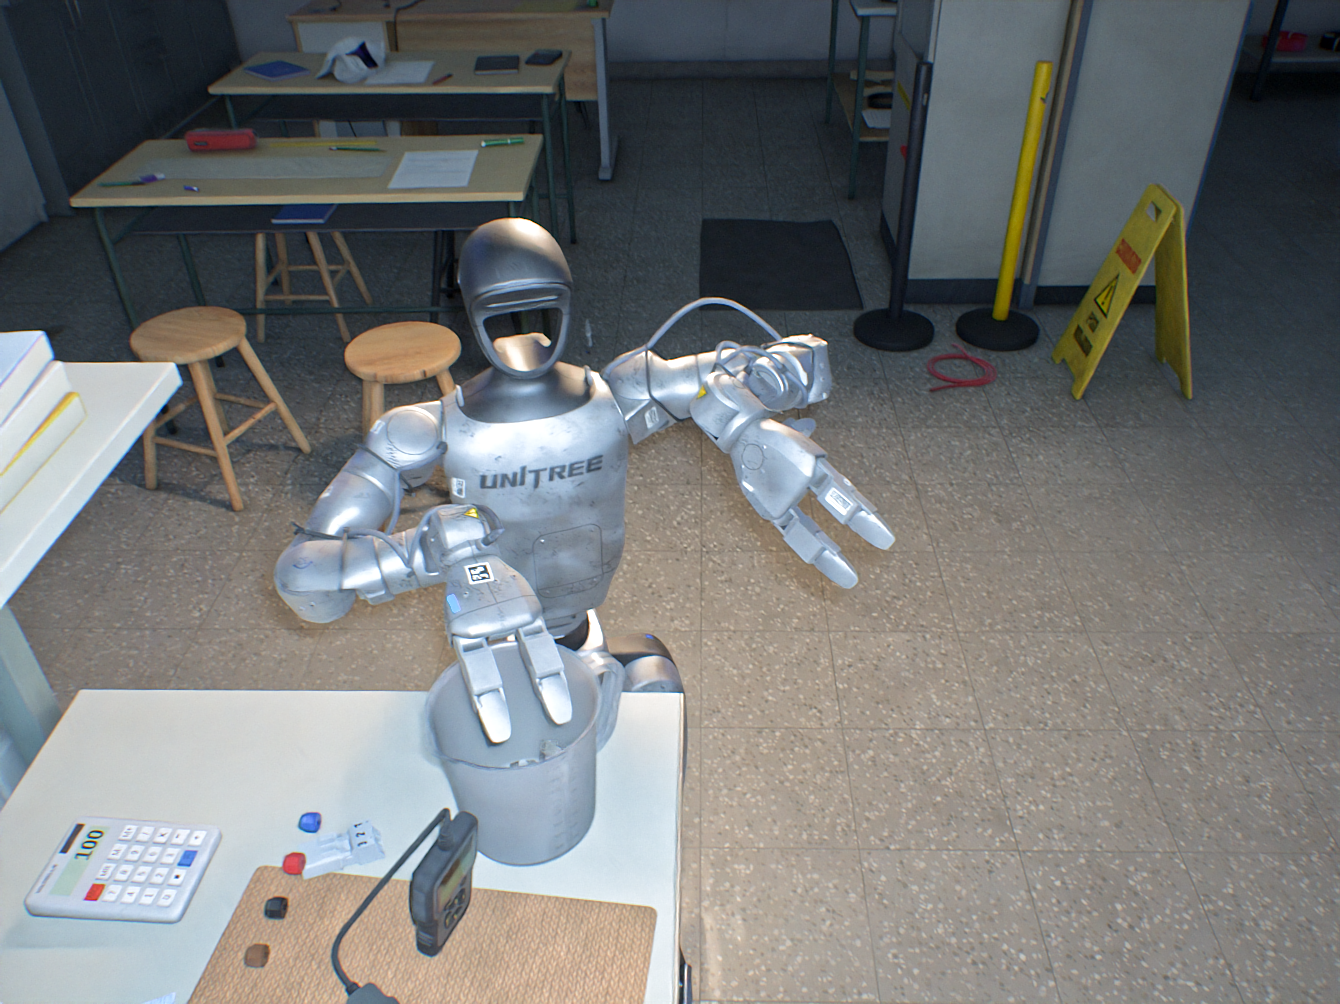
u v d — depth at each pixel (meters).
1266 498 2.892
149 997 0.911
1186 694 2.316
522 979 0.915
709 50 6.378
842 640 2.471
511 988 0.909
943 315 3.821
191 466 3.109
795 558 2.717
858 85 4.484
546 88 3.612
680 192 4.884
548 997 0.902
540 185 4.991
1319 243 4.287
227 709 1.180
